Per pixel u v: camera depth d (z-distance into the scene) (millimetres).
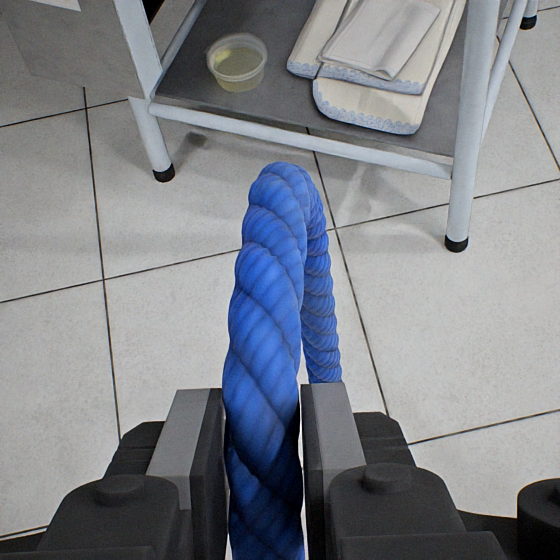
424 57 1567
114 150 1833
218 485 119
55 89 1942
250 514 126
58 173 1814
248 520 126
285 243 140
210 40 1660
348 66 1571
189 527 97
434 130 1494
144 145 1692
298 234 146
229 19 1685
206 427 114
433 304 1571
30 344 1606
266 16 1680
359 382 1505
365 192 1715
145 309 1622
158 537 82
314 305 239
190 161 1798
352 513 85
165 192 1761
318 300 238
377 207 1693
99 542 81
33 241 1728
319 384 131
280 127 1823
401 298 1583
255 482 125
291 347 129
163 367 1555
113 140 1847
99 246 1707
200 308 1612
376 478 89
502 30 1908
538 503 86
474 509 1373
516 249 1614
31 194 1792
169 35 1998
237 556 127
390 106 1521
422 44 1584
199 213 1726
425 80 1539
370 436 120
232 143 1812
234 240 1684
